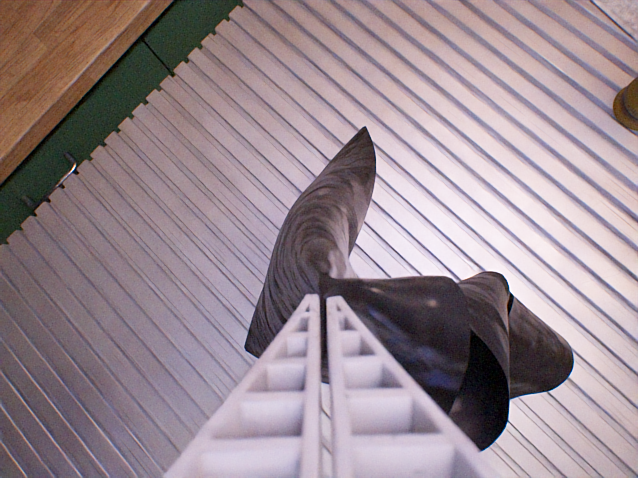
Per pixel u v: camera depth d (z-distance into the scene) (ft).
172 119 2.304
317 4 2.291
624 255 1.928
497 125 2.081
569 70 2.074
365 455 0.223
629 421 1.833
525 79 2.135
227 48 2.324
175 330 2.139
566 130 2.037
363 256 2.113
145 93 2.848
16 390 2.208
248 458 0.224
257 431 0.272
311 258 0.533
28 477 2.134
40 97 2.316
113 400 2.129
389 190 2.143
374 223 2.089
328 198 0.867
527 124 2.063
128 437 2.094
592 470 1.860
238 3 2.924
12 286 2.292
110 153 2.366
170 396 2.096
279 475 0.226
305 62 2.296
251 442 0.229
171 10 2.553
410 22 2.211
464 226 2.072
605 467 1.821
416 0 2.224
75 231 2.327
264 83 2.266
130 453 2.082
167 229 2.220
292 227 0.780
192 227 2.204
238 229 2.172
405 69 2.179
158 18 2.522
